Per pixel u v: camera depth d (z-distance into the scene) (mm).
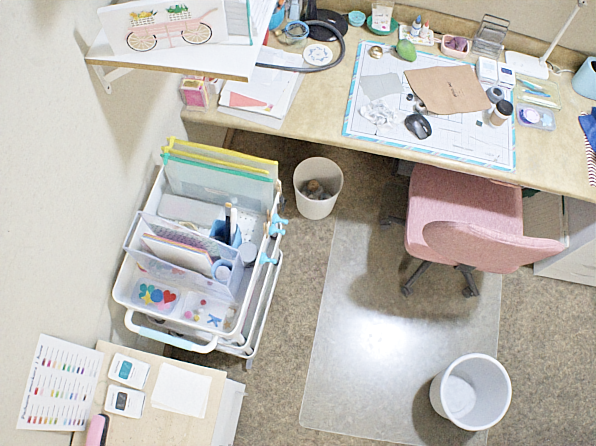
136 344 1487
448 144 1469
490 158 1454
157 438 1054
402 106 1520
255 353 1810
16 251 754
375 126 1486
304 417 1818
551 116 1540
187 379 1111
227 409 1365
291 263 2064
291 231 2121
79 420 1026
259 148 2281
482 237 1257
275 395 1850
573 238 1737
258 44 857
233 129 2292
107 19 751
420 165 1797
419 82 1557
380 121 1472
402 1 1602
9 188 703
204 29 819
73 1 749
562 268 1912
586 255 1728
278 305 1993
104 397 1086
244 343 1492
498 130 1498
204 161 1253
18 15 610
